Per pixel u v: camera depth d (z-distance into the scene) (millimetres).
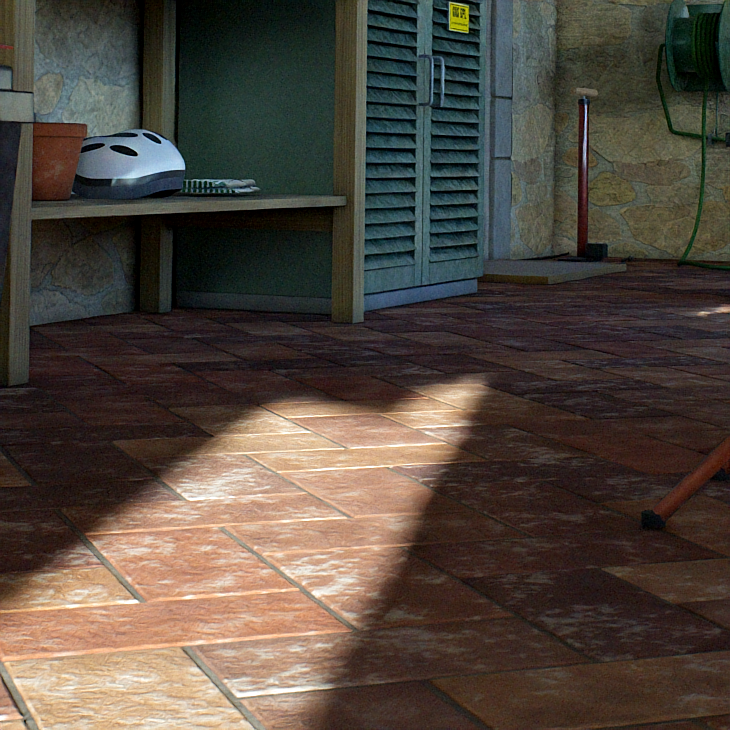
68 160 3353
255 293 4287
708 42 6352
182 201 3429
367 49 4288
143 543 1735
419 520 1860
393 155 4429
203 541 1748
